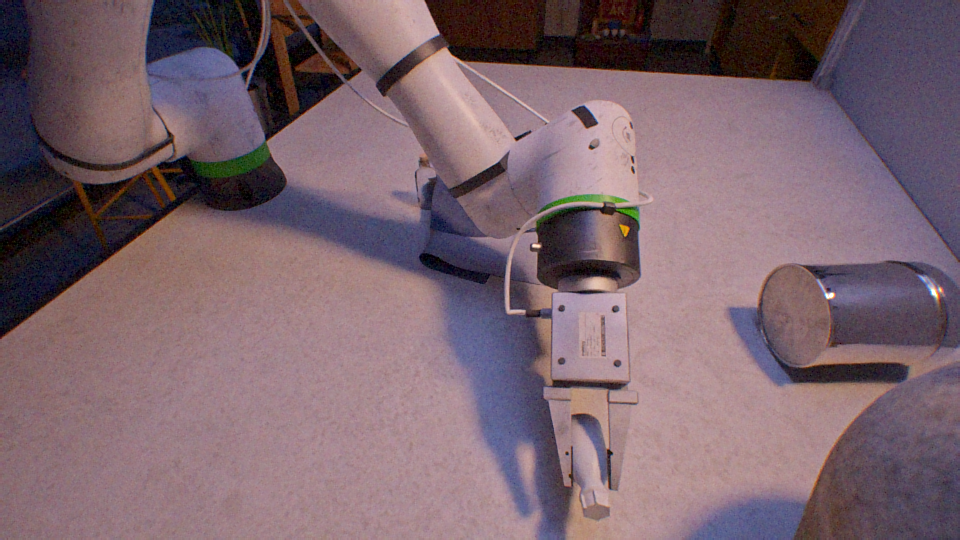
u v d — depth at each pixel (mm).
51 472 468
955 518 205
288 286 666
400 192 848
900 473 234
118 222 2049
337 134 1045
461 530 413
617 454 373
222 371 556
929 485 219
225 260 716
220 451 478
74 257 1869
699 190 816
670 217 759
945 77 745
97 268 713
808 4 1733
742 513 415
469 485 443
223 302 646
